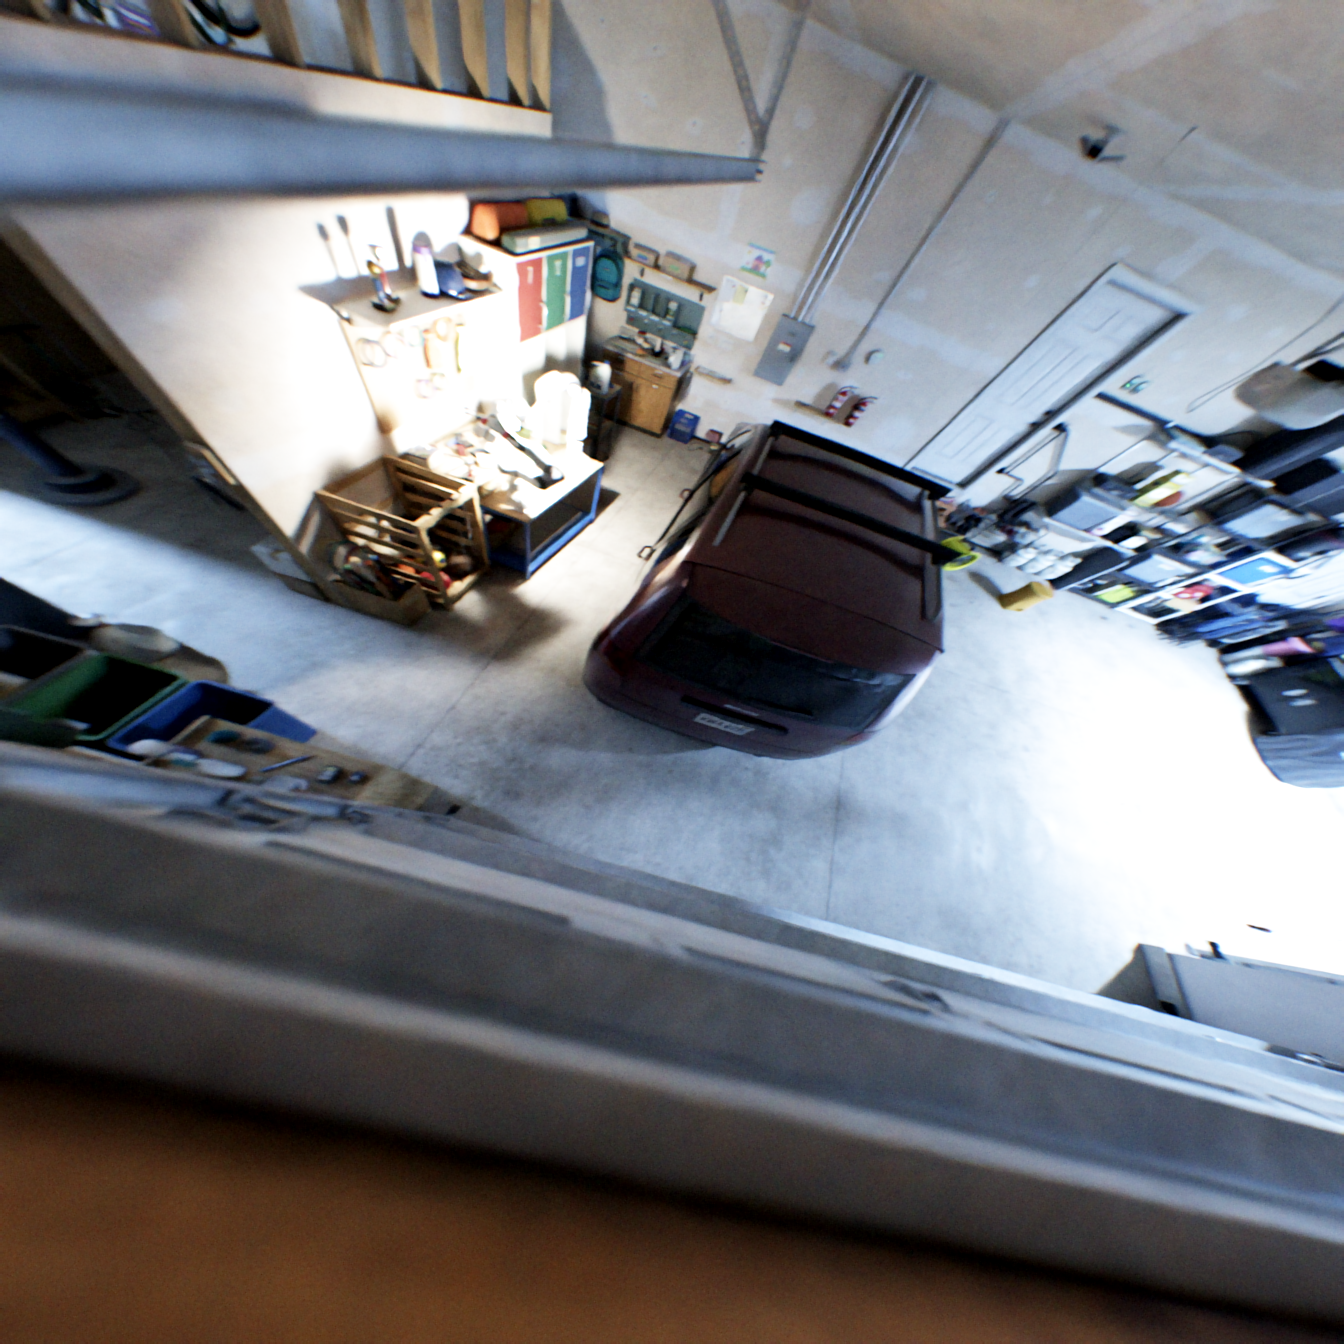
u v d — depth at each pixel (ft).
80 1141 0.501
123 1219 0.435
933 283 11.853
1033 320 12.023
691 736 8.209
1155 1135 1.020
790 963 2.367
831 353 13.891
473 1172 0.608
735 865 8.424
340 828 2.782
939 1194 0.731
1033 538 18.183
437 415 8.724
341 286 5.768
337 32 10.482
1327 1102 2.795
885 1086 0.933
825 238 11.587
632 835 8.232
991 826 10.604
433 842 2.963
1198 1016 8.597
